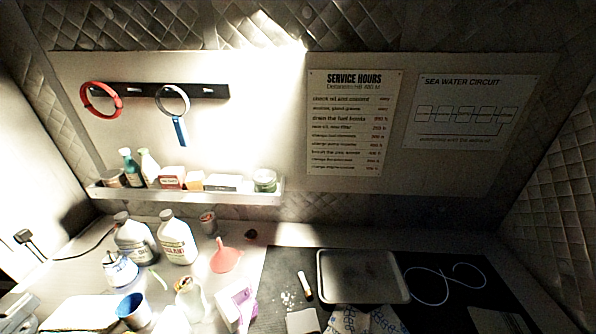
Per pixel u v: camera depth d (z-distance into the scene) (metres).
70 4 0.668
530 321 0.702
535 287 0.799
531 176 0.863
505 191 0.914
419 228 1.039
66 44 0.726
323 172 0.897
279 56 0.692
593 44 0.641
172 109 0.802
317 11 0.640
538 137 0.790
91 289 0.794
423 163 0.852
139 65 0.731
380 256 0.900
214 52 0.697
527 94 0.702
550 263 0.785
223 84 0.734
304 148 0.850
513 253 0.929
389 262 0.878
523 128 0.777
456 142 0.798
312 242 0.971
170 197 0.844
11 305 0.653
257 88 0.746
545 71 0.669
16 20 0.697
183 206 1.066
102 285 0.807
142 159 0.833
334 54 0.680
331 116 0.777
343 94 0.736
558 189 0.766
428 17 0.632
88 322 0.670
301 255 0.911
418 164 0.856
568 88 0.704
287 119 0.795
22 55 0.752
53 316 0.679
